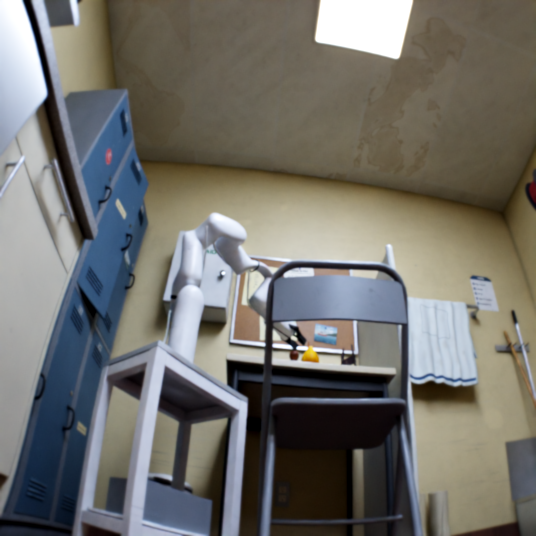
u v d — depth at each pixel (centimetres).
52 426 122.9
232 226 149.1
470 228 284.2
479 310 238.8
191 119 259.6
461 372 199.7
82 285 150.4
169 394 118.1
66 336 138.1
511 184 280.7
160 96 245.2
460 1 181.7
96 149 151.7
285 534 154.5
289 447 115.9
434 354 205.6
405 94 236.9
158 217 253.2
